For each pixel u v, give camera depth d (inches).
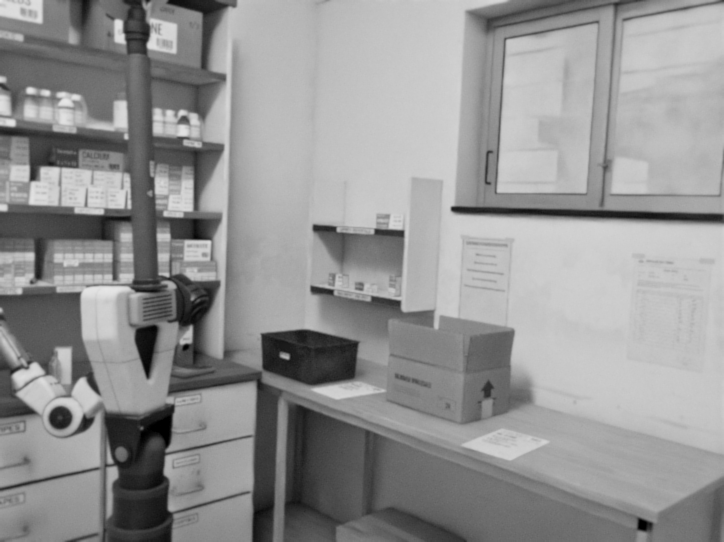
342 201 111.90
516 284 88.88
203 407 88.06
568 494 62.26
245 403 92.32
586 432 75.55
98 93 92.33
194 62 93.65
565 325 83.88
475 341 75.97
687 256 73.20
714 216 70.32
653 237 75.81
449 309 97.07
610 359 79.75
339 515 115.28
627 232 77.95
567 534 84.29
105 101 93.05
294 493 119.24
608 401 80.04
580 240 82.19
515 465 64.91
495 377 79.60
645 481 61.71
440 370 78.22
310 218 119.18
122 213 87.90
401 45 102.69
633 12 83.03
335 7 113.28
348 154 111.74
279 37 112.22
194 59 93.61
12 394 74.79
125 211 88.14
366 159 108.70
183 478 87.04
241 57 107.84
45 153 88.52
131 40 57.91
